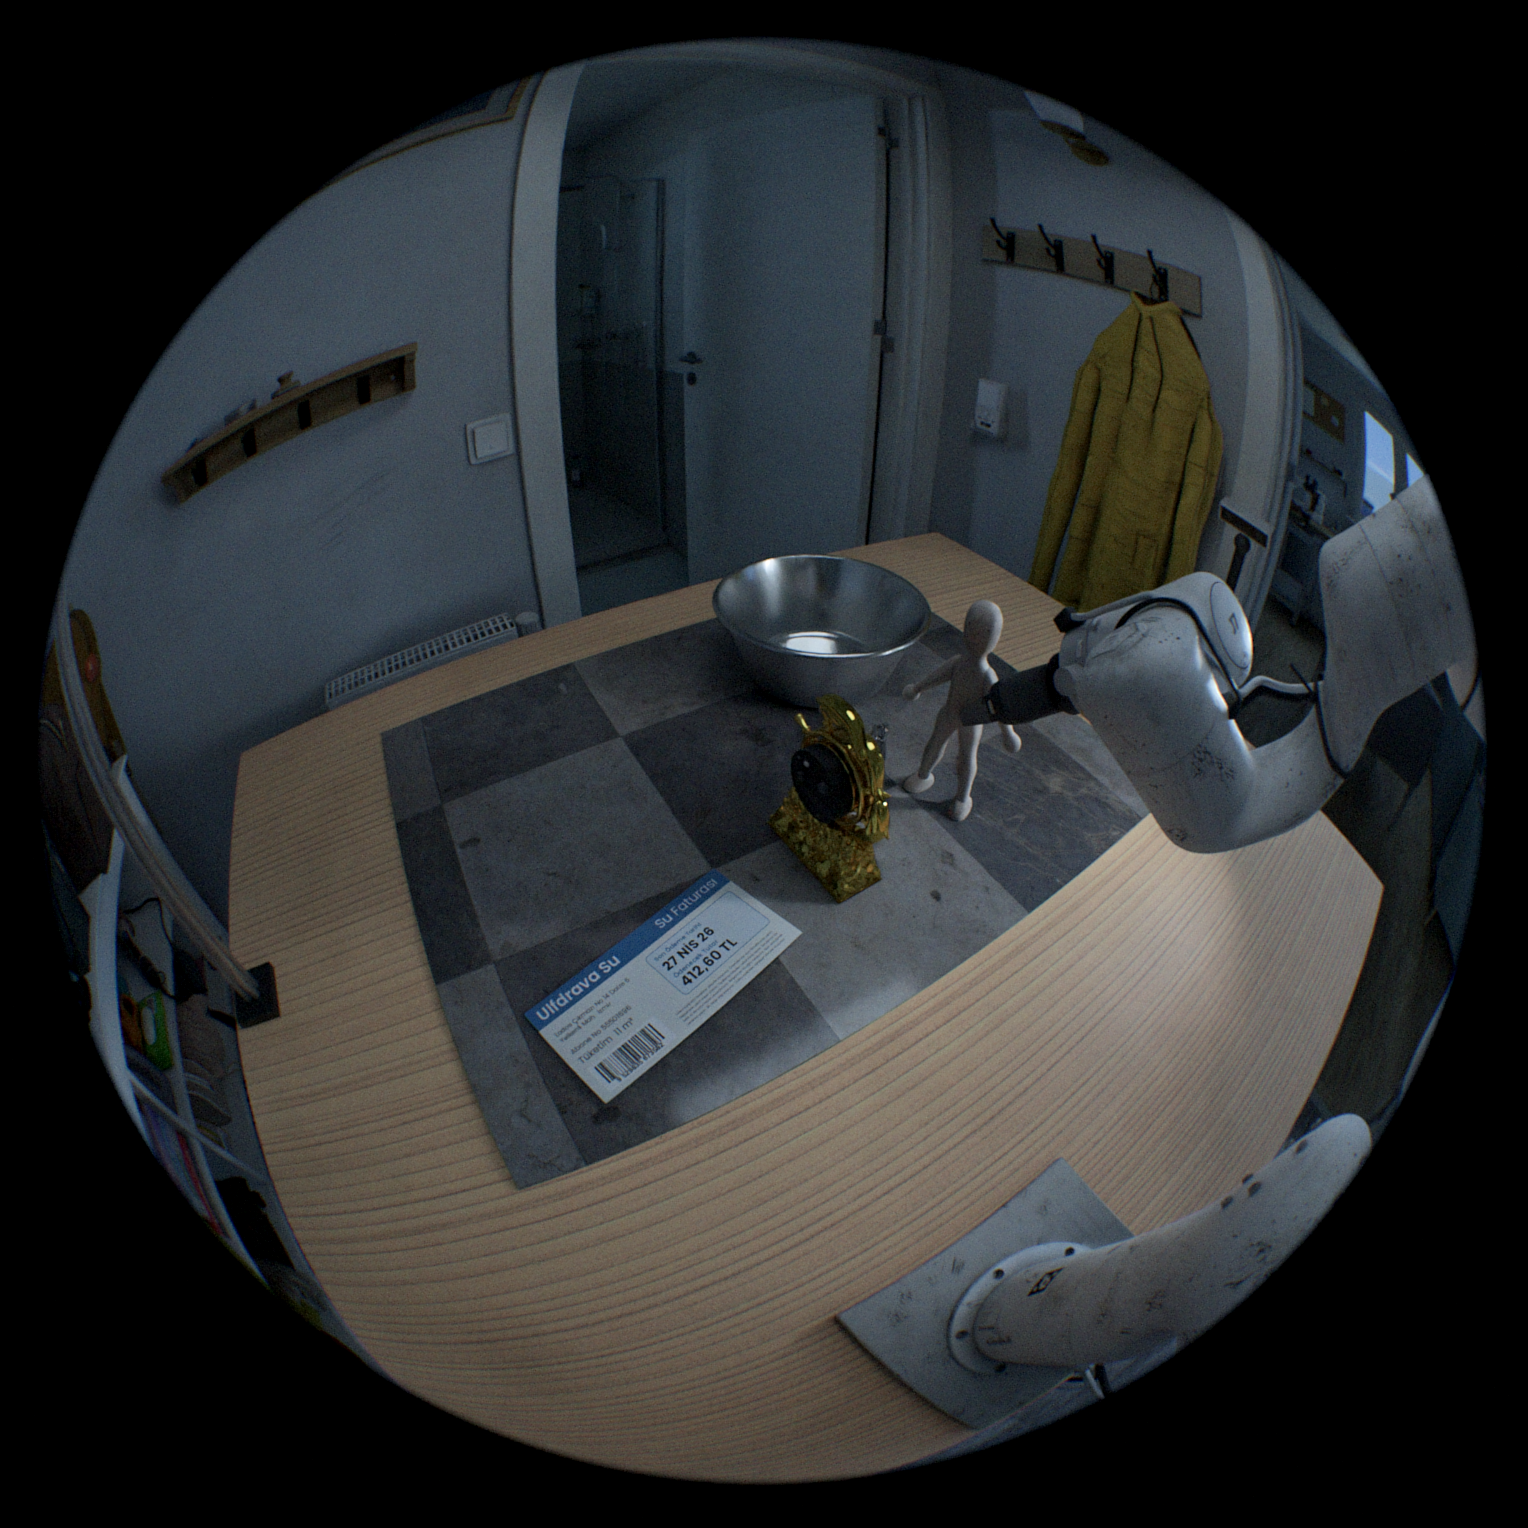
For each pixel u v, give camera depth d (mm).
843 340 1353
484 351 796
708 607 911
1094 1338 121
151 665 671
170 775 799
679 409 2453
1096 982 472
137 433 363
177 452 499
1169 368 743
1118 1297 130
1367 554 143
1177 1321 76
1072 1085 404
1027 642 872
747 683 769
